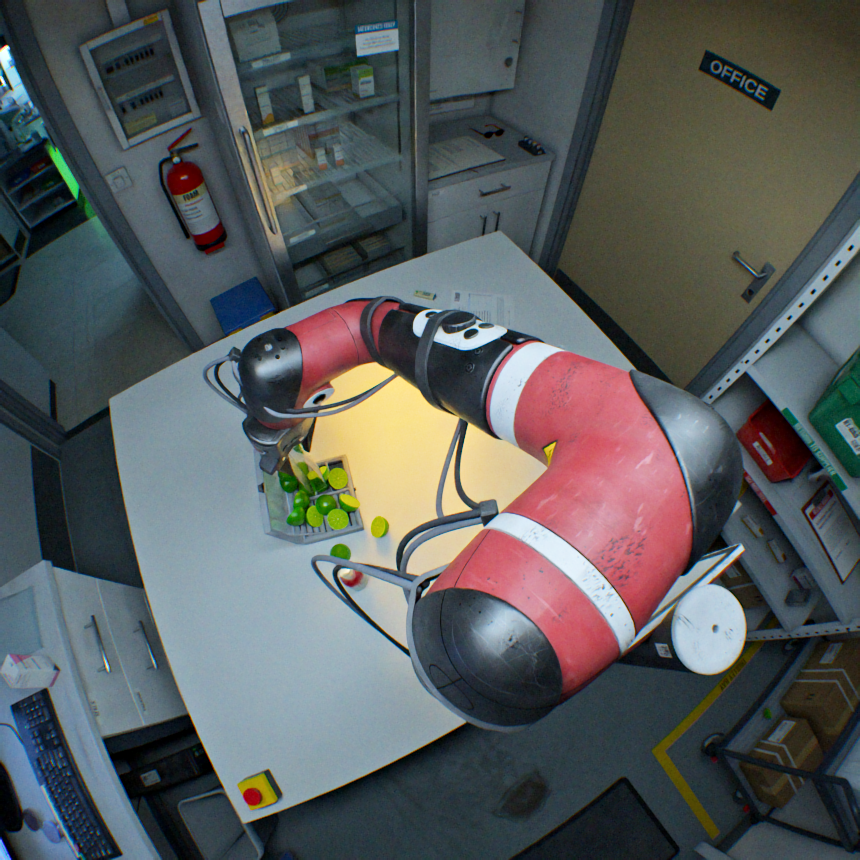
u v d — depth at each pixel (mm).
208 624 863
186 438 1087
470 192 1633
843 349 957
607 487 191
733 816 1112
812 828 751
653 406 216
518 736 1380
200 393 1155
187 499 1005
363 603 904
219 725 755
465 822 1214
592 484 195
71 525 1715
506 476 1050
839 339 958
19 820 455
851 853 482
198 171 1268
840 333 946
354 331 479
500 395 306
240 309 1818
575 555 172
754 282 1211
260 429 524
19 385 1678
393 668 838
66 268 2668
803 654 1262
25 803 493
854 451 773
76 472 1851
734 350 1370
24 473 1505
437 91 1323
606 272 1881
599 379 258
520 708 160
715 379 1519
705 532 186
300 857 1115
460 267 1399
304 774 717
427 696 810
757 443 1106
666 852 1074
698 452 192
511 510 211
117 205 1257
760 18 634
